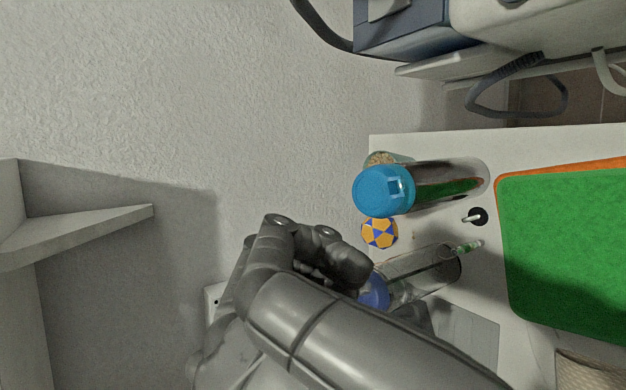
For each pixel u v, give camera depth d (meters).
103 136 0.450
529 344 0.448
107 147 0.454
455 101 0.923
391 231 0.595
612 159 0.354
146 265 0.500
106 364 0.483
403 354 0.063
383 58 0.371
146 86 0.474
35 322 0.390
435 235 0.559
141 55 0.466
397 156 0.538
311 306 0.071
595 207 0.369
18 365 0.309
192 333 0.554
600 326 0.376
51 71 0.411
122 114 0.460
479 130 0.476
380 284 0.430
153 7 0.468
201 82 0.518
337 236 0.123
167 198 0.507
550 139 0.402
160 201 0.502
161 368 0.530
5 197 0.333
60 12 0.410
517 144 0.434
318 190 0.676
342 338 0.066
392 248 0.647
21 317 0.337
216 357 0.080
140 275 0.497
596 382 0.367
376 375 0.061
